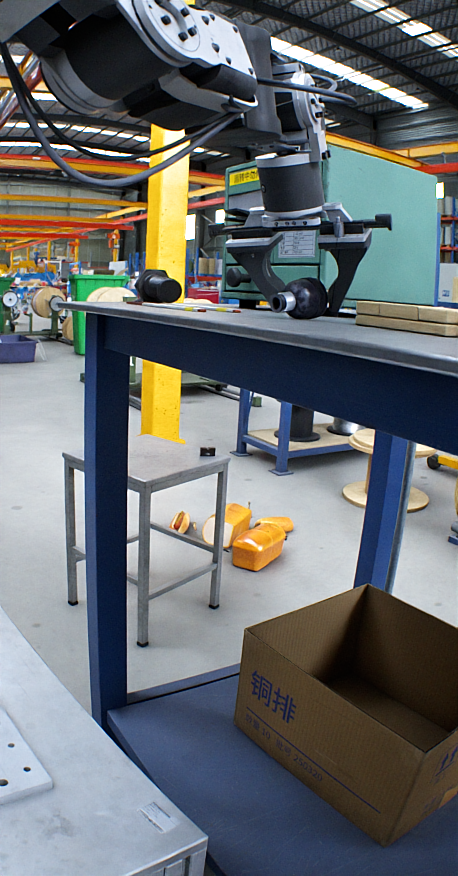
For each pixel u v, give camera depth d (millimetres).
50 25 270
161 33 269
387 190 663
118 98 324
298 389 445
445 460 2925
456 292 3733
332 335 362
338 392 405
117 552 875
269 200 504
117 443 841
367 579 1172
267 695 815
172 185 2724
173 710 933
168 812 401
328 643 978
